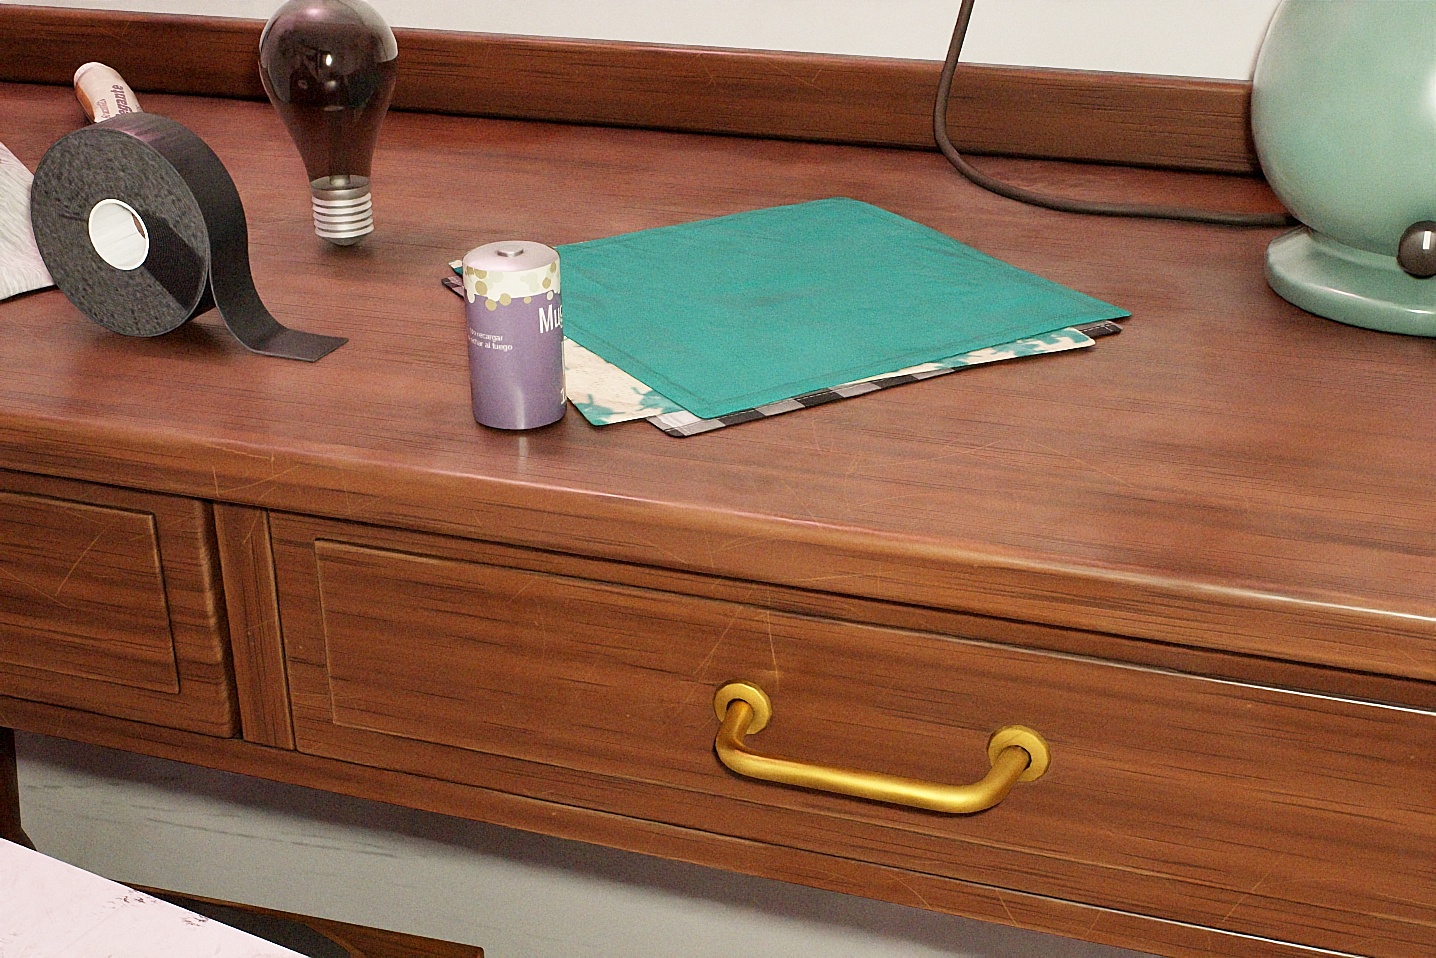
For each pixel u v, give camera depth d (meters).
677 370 0.743
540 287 0.681
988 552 0.612
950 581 0.619
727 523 0.638
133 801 1.455
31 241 0.870
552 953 1.375
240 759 0.791
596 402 0.719
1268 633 0.590
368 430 0.703
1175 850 0.656
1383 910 0.639
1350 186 0.756
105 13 1.170
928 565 0.619
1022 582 0.610
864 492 0.650
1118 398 0.721
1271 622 0.588
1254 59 0.986
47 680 0.805
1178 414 0.706
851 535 0.625
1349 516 0.628
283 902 1.444
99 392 0.740
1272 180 0.799
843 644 0.668
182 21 1.152
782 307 0.806
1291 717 0.624
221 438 0.699
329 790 0.782
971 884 0.697
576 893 1.346
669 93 1.067
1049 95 0.999
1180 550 0.608
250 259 0.884
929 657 0.659
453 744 0.743
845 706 0.678
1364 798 0.626
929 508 0.638
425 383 0.744
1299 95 0.763
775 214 0.922
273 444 0.693
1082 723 0.650
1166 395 0.723
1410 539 0.613
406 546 0.717
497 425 0.699
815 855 0.715
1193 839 0.653
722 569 0.645
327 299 0.833
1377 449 0.676
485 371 0.692
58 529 0.767
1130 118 0.990
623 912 1.339
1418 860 0.628
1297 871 0.644
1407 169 0.739
